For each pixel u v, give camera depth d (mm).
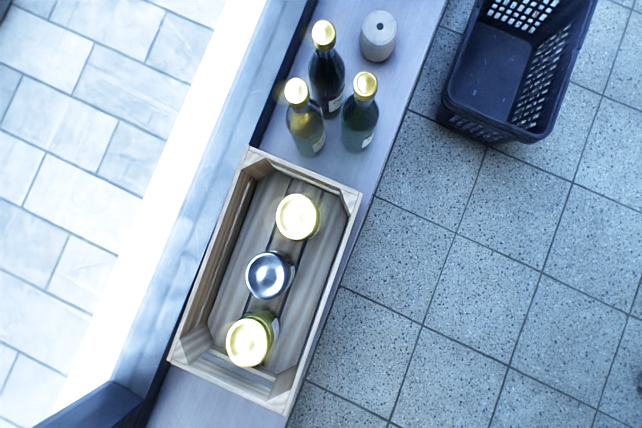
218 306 690
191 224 656
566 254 1126
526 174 1150
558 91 915
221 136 668
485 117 905
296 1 684
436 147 1167
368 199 709
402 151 1169
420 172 1162
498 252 1134
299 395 1118
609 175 1142
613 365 1095
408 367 1114
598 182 1141
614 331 1103
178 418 687
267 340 570
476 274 1130
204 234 654
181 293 647
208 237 653
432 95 1181
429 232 1146
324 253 692
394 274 1138
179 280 649
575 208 1137
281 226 583
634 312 1106
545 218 1137
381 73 729
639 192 1135
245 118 669
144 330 643
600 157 1147
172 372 695
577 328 1108
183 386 692
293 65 737
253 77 675
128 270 718
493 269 1130
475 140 1156
